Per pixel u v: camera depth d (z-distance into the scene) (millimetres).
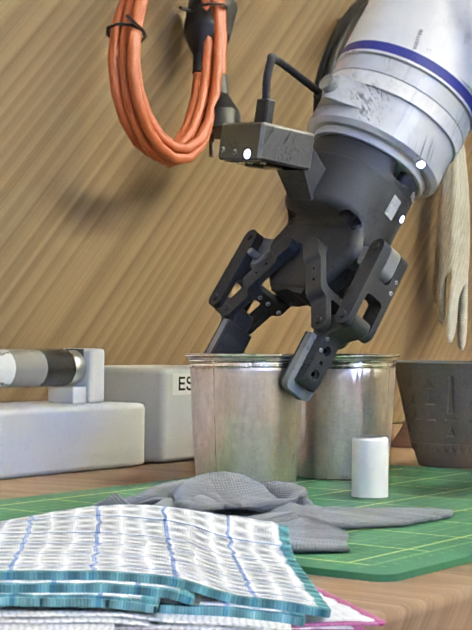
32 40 1195
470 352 1823
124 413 1079
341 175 945
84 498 844
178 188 1350
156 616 467
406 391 1109
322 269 931
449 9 964
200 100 1287
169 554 536
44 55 1206
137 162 1302
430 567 607
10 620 457
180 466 1095
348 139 955
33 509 788
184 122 1281
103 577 481
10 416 984
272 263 969
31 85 1194
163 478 1001
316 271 932
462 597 564
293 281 953
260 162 915
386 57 959
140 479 992
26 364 1036
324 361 910
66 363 1070
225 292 998
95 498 845
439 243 1677
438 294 1666
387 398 975
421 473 1023
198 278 1374
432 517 750
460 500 854
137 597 470
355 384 960
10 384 1031
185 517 610
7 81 1172
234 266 1006
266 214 1464
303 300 954
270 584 521
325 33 1554
